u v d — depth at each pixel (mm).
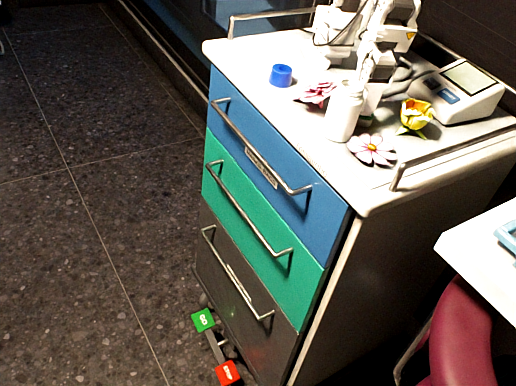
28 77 2237
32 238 1546
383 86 672
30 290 1404
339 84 644
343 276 749
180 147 2023
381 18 606
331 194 663
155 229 1658
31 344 1284
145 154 1952
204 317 1227
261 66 824
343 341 1000
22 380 1210
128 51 2574
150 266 1537
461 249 531
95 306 1399
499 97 778
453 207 823
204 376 1293
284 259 837
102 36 2655
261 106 751
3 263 1459
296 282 822
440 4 993
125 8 2744
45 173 1779
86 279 1463
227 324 1206
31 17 2691
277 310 920
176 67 2327
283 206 788
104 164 1867
